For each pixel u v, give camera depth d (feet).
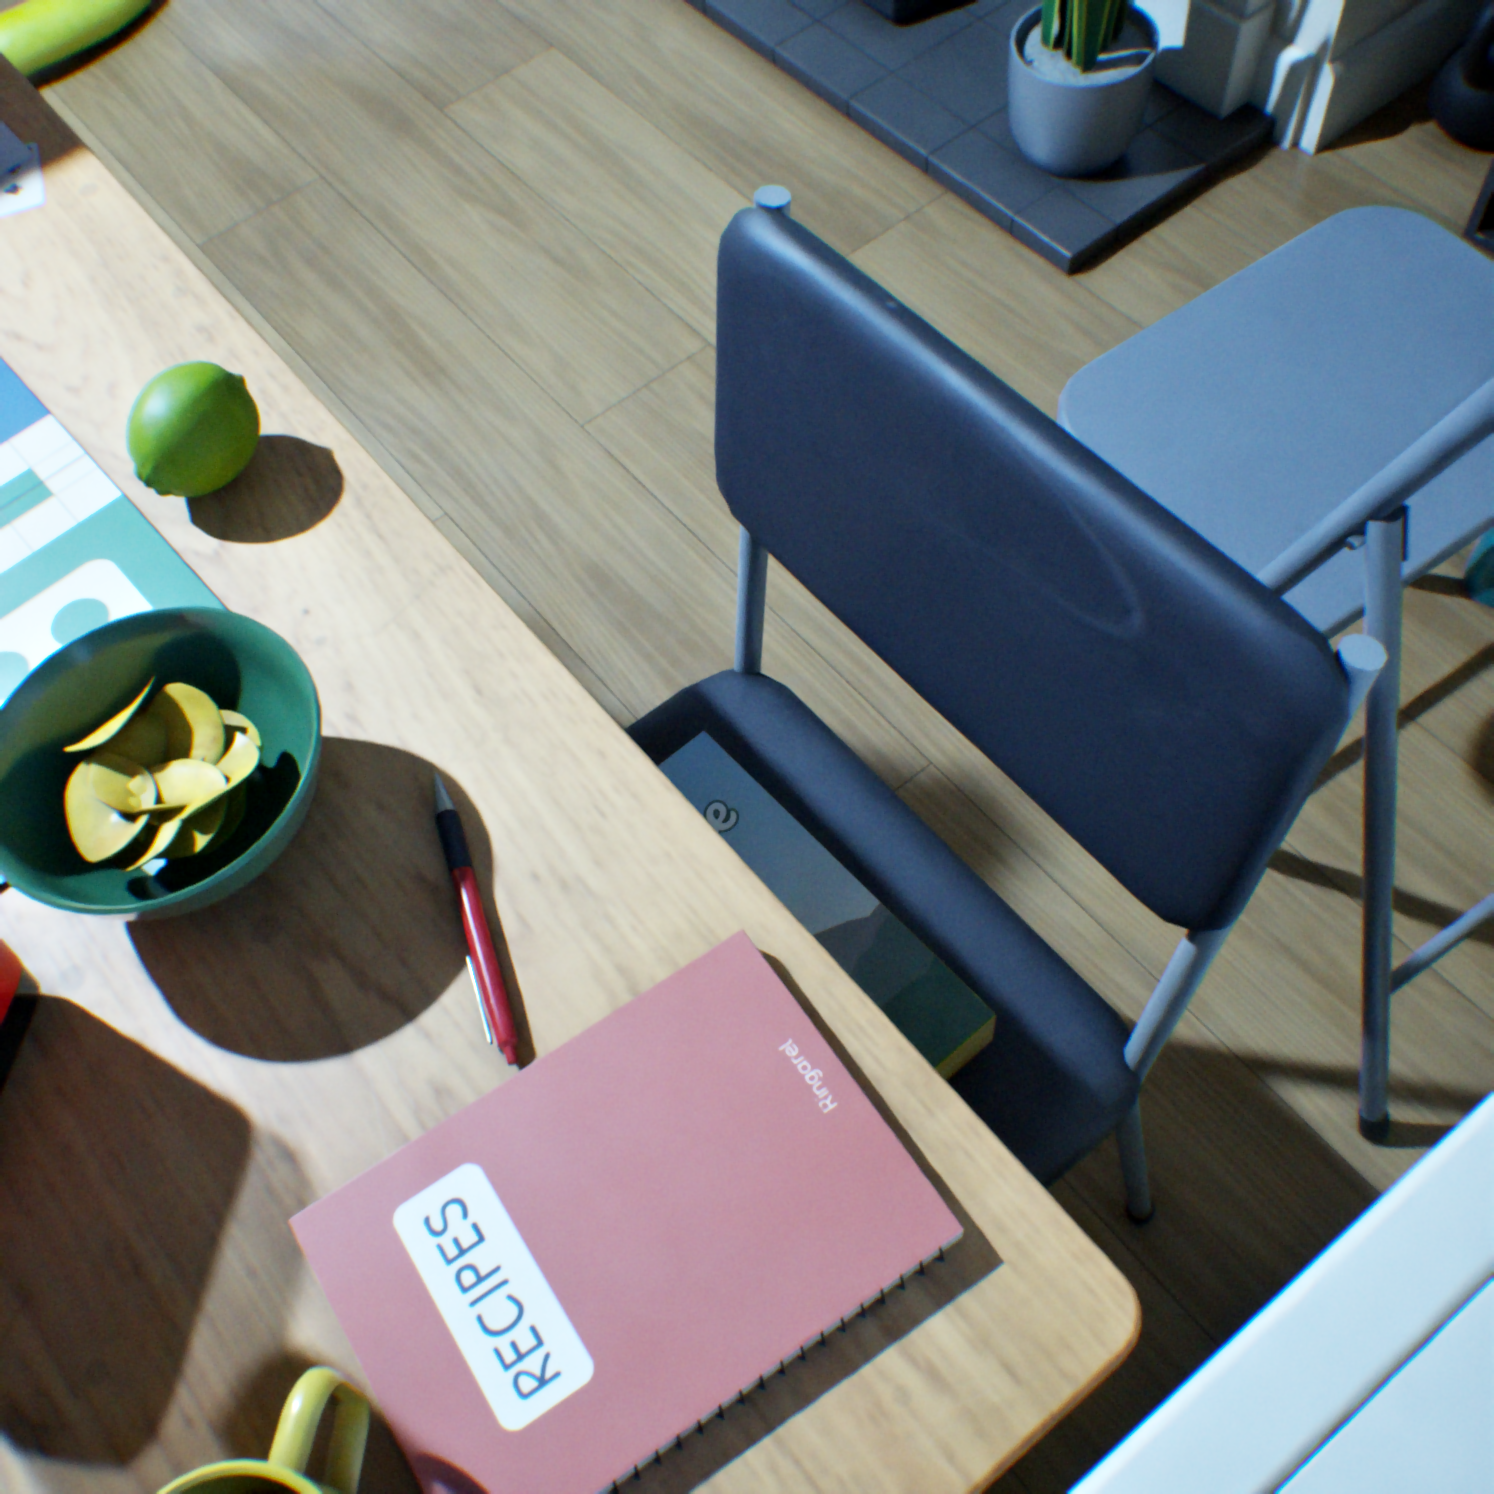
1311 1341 1.687
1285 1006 4.575
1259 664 2.058
